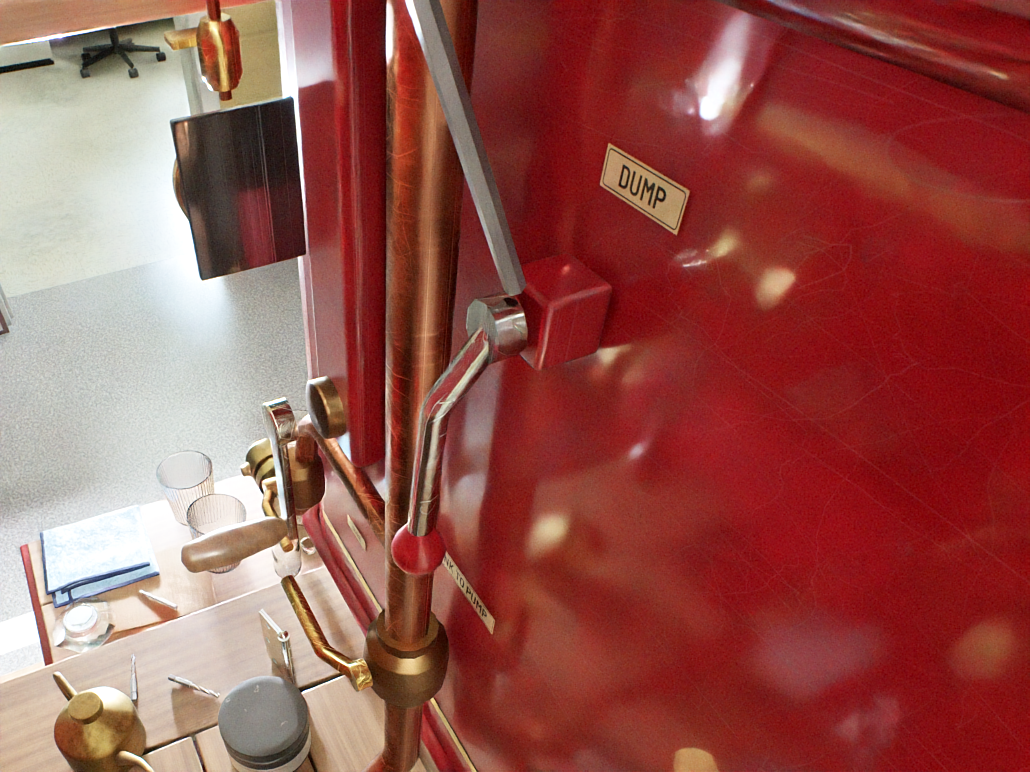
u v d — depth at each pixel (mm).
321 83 388
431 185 300
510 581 446
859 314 198
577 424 332
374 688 578
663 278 257
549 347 286
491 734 562
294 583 620
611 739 396
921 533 202
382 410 528
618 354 291
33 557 1120
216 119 493
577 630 392
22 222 3552
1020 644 188
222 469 2413
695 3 212
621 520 325
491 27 297
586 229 285
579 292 276
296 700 798
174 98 4500
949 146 167
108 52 4790
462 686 587
